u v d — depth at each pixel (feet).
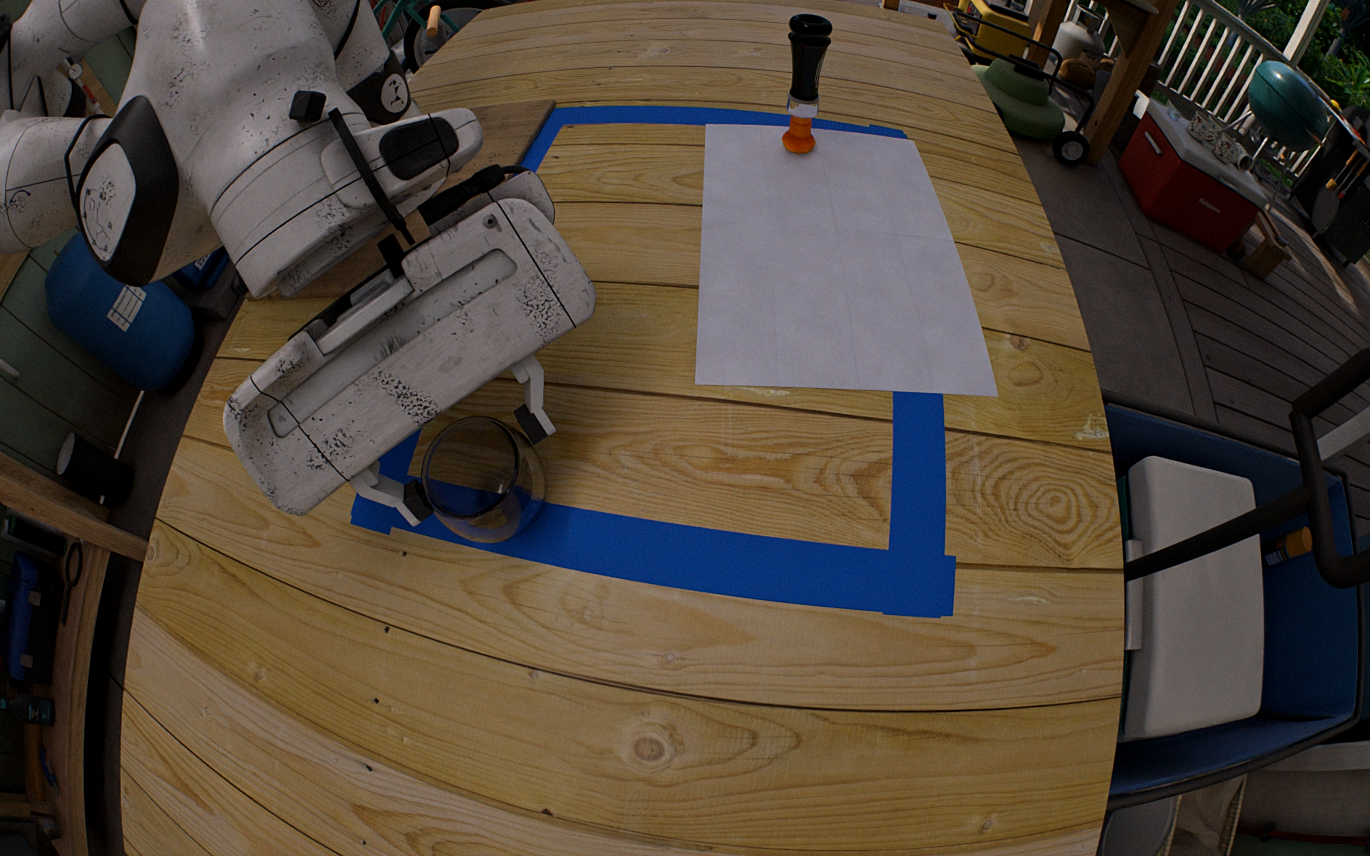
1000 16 5.212
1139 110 5.240
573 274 0.787
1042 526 0.928
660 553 0.964
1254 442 1.598
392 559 0.979
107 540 2.893
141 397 4.390
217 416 1.167
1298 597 1.668
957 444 1.016
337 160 0.511
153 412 4.256
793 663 0.868
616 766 0.806
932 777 0.751
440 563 0.973
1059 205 4.676
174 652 0.873
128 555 3.167
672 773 0.797
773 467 1.021
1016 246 1.243
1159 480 1.552
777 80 1.616
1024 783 0.715
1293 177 5.305
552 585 0.949
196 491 1.069
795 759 0.794
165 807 0.670
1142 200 4.650
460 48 1.996
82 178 0.341
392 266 0.839
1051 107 4.860
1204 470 1.546
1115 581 0.858
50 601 2.281
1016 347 1.106
